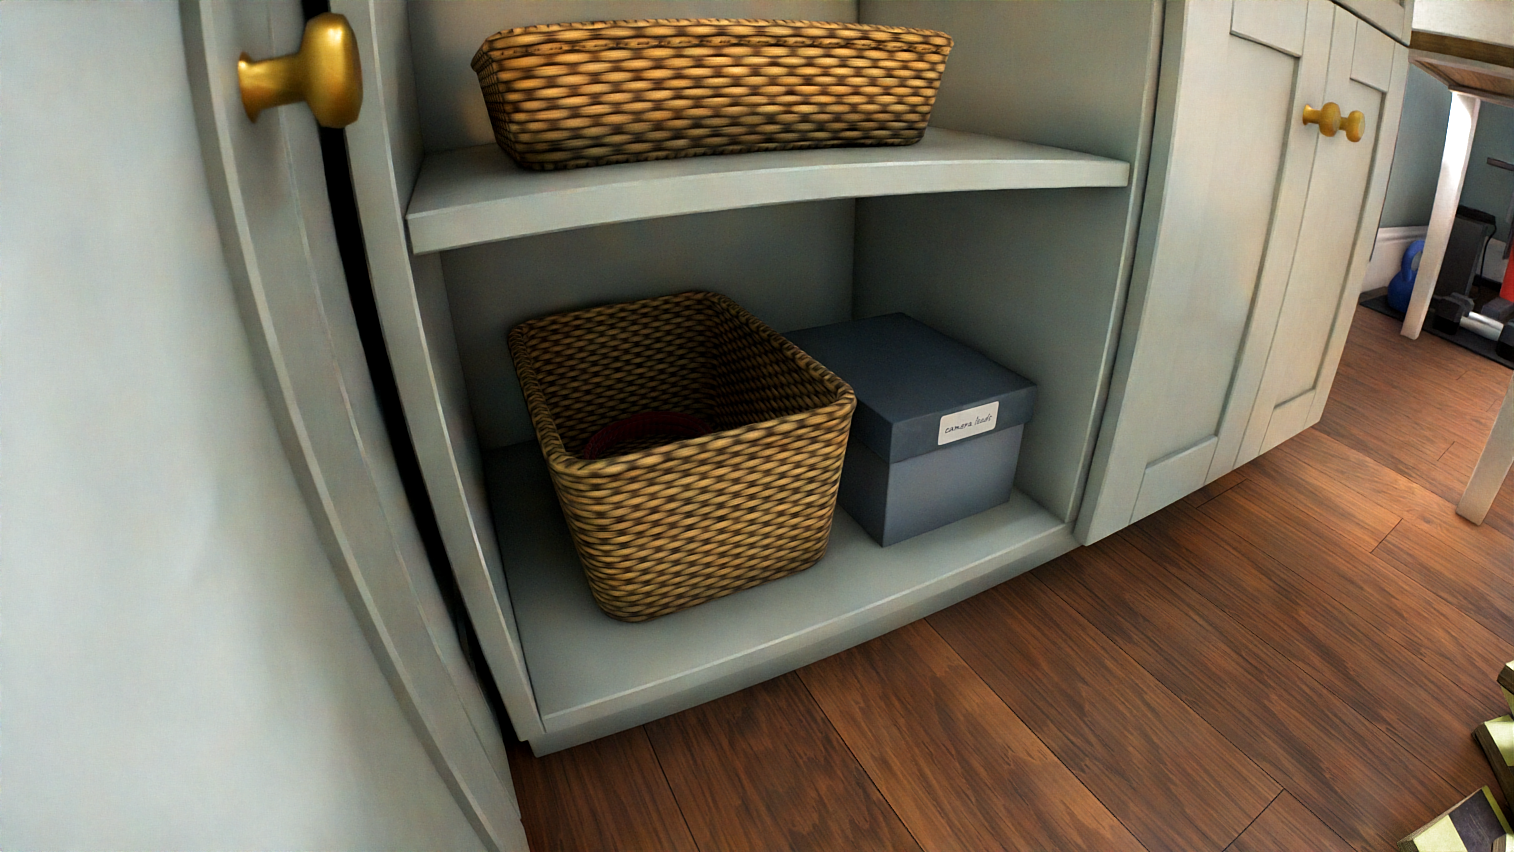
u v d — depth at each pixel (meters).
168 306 0.097
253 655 0.104
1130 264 0.468
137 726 0.061
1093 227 0.478
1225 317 0.543
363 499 0.209
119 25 0.075
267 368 0.144
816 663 0.568
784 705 0.528
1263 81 0.438
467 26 0.510
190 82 0.109
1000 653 0.571
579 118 0.327
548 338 0.628
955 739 0.493
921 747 0.488
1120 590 0.634
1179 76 0.385
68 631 0.052
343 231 0.290
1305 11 0.421
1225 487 0.788
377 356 0.340
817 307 0.807
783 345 0.554
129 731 0.058
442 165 0.425
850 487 0.581
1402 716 0.448
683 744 0.492
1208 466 0.633
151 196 0.091
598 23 0.303
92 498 0.064
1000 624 0.603
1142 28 0.388
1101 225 0.471
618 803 0.443
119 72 0.077
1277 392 0.655
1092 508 0.556
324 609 0.156
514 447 0.697
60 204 0.062
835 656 0.575
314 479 0.161
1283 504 0.749
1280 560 0.655
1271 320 0.579
